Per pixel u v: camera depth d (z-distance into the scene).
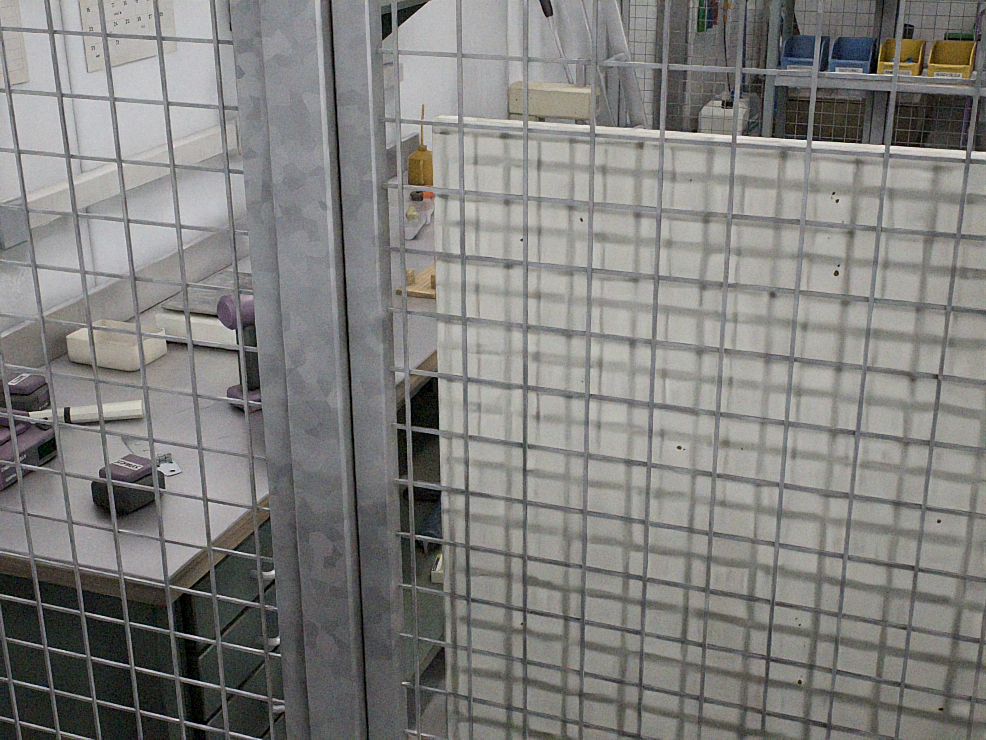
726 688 1.095
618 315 1.013
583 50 4.583
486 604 1.128
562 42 5.206
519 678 1.166
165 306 2.586
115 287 2.675
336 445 1.094
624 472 1.058
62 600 1.967
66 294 2.589
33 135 2.447
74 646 1.992
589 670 1.137
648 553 1.076
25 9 2.389
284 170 1.021
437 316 1.047
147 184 2.789
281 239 1.043
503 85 4.662
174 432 2.221
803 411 0.988
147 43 2.723
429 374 1.069
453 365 1.079
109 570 1.814
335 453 1.097
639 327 1.010
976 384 0.936
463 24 4.260
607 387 1.037
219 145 2.942
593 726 1.133
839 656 1.048
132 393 2.375
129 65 2.684
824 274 0.946
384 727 1.200
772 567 1.042
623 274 0.980
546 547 1.109
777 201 0.940
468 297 1.052
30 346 2.459
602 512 1.078
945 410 0.950
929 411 0.954
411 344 2.593
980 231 0.899
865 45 5.298
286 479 1.141
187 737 1.960
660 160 0.937
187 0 2.842
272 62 0.992
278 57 0.989
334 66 0.992
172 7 2.788
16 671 2.055
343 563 1.134
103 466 2.105
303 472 1.116
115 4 2.613
